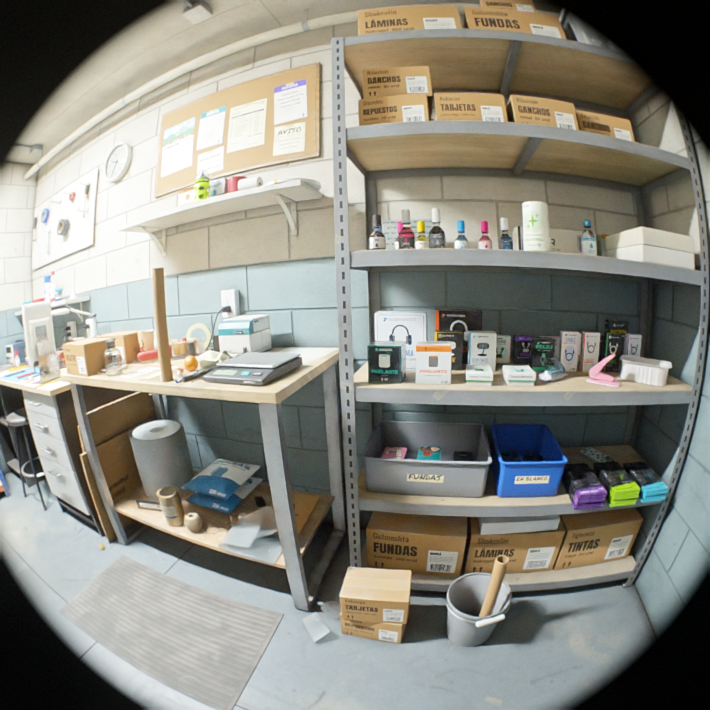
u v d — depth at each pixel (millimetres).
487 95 761
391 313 1122
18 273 1755
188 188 1300
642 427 1124
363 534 1526
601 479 942
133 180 1491
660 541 816
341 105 818
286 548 991
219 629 923
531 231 863
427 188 1205
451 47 783
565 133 697
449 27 744
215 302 1505
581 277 1134
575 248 1010
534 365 1057
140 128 1420
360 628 925
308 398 1491
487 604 842
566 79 824
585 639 740
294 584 1027
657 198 893
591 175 1000
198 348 1335
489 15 699
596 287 1125
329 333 1410
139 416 1546
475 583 975
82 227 1620
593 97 887
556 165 980
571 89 883
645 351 1101
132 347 1251
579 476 954
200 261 1483
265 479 1640
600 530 956
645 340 1099
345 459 1035
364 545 1314
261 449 1606
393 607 870
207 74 1274
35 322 1187
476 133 762
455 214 1203
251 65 1222
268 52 1190
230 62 1236
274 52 1185
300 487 1602
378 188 1246
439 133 850
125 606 918
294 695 690
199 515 1294
